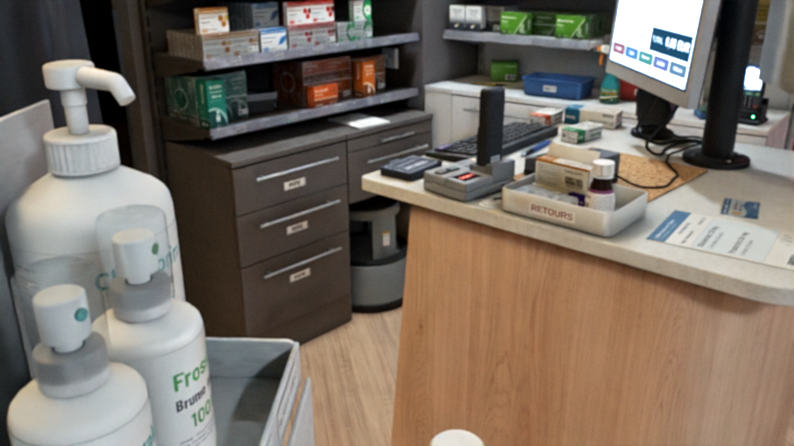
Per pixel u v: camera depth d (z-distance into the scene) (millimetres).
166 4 2458
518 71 3115
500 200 1217
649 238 1055
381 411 2369
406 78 3052
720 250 1012
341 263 2793
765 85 2304
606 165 1051
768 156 1458
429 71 3007
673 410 1078
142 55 2469
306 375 2569
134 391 232
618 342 1097
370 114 2950
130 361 259
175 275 353
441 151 1454
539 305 1176
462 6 2866
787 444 2201
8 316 350
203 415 285
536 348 1205
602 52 2597
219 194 2413
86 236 312
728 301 1007
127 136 5785
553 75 2858
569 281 1125
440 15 2971
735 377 1064
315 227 2647
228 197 2379
